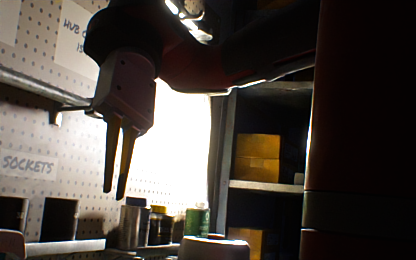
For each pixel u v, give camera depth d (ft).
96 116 3.548
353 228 1.305
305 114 7.600
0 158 2.913
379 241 1.283
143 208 3.939
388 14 1.388
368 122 1.340
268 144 6.360
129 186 4.250
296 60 2.329
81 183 3.633
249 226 7.150
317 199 1.390
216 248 2.785
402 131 1.328
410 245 1.292
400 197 1.346
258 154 6.385
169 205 4.963
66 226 3.127
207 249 2.788
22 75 2.838
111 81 1.976
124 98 1.971
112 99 1.942
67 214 3.135
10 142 2.981
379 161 1.314
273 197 9.012
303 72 7.102
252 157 6.412
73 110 3.307
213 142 6.228
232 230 6.312
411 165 1.320
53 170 3.346
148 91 2.144
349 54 1.410
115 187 4.050
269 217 8.811
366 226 1.294
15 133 3.015
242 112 7.223
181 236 5.250
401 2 1.389
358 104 1.360
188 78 2.663
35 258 3.217
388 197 1.299
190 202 5.429
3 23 2.895
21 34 3.030
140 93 2.084
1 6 2.877
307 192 1.446
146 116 2.020
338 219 1.328
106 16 2.198
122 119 1.983
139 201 3.962
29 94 3.111
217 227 6.106
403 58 1.360
